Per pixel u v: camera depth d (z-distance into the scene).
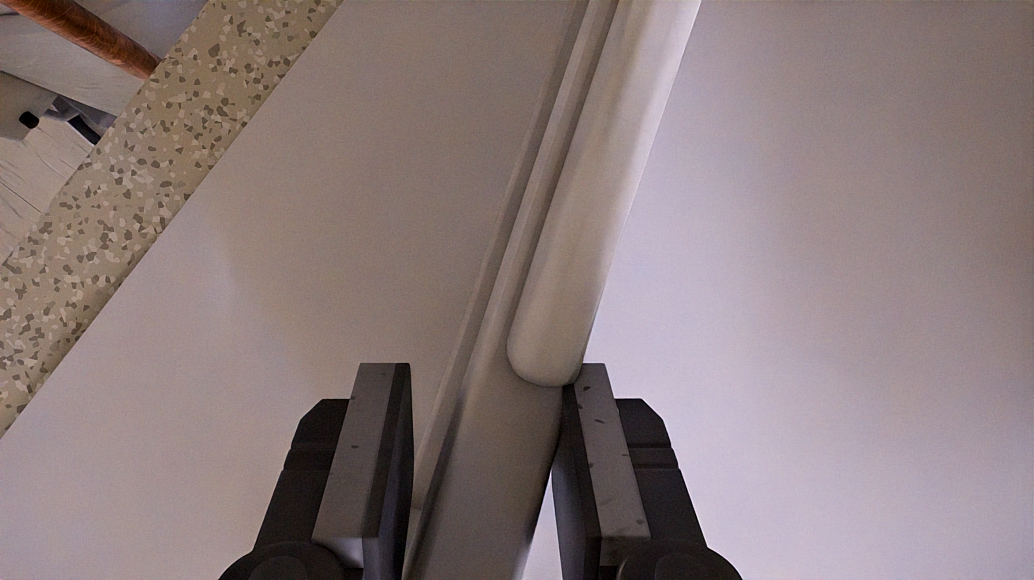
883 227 0.284
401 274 0.274
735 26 0.278
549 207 0.109
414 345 0.275
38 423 0.268
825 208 0.282
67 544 0.270
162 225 0.271
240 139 0.269
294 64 0.269
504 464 0.101
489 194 0.275
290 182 0.270
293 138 0.270
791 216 0.281
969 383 0.287
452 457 0.101
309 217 0.271
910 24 0.282
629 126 0.091
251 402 0.272
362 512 0.082
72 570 0.270
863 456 0.286
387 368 0.108
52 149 1.134
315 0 0.271
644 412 0.107
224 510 0.273
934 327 0.286
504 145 0.274
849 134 0.282
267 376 0.272
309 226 0.271
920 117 0.283
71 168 1.137
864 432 0.286
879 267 0.284
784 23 0.279
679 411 0.281
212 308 0.270
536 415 0.104
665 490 0.092
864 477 0.286
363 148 0.271
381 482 0.087
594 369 0.109
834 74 0.281
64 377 0.268
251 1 0.270
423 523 0.100
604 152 0.091
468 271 0.275
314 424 0.103
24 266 0.268
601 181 0.091
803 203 0.281
